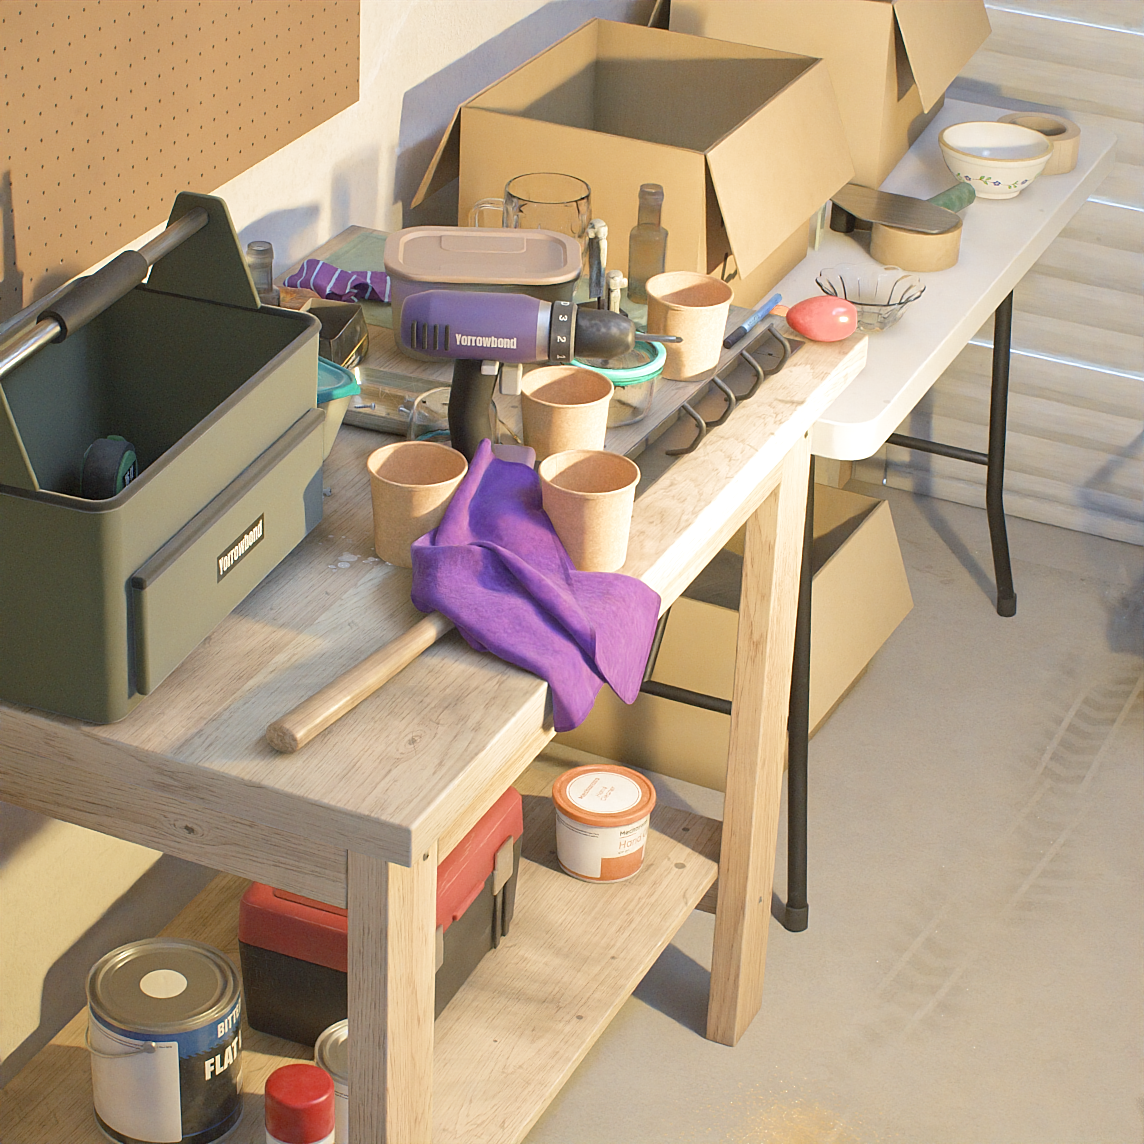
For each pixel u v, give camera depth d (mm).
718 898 3314
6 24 2518
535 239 2997
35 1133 2830
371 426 2815
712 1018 3392
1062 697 4138
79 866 3047
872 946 3588
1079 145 3998
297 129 3066
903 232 3551
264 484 2467
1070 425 4531
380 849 2240
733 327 3077
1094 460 4541
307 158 3159
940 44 3825
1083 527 4575
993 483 4207
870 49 3719
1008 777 3945
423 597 2469
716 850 3321
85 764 2335
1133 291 4407
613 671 2502
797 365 2998
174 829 2379
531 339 2568
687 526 2674
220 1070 2793
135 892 3179
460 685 2408
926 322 3433
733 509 2779
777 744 3262
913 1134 3270
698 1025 3434
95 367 2652
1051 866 3758
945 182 3847
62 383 2607
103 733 2319
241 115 2947
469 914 3028
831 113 3478
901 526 4583
